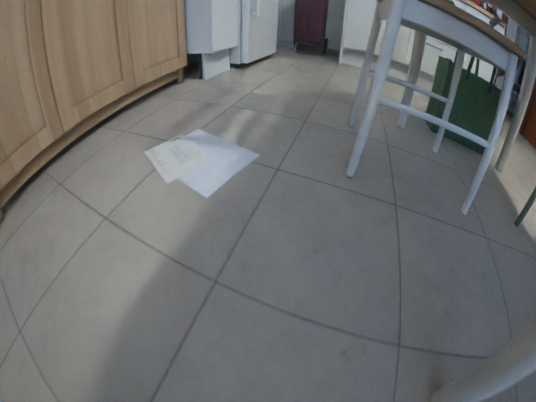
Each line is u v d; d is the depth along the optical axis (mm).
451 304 338
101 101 724
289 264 410
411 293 364
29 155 461
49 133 527
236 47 1374
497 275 370
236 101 981
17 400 122
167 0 861
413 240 456
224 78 1276
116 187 536
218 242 436
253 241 443
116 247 403
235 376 270
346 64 1933
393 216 509
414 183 614
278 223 480
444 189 606
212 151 668
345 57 1904
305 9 1892
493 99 707
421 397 231
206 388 254
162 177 568
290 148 700
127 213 472
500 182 691
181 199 516
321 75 1454
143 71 894
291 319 337
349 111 980
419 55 708
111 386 224
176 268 387
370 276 394
